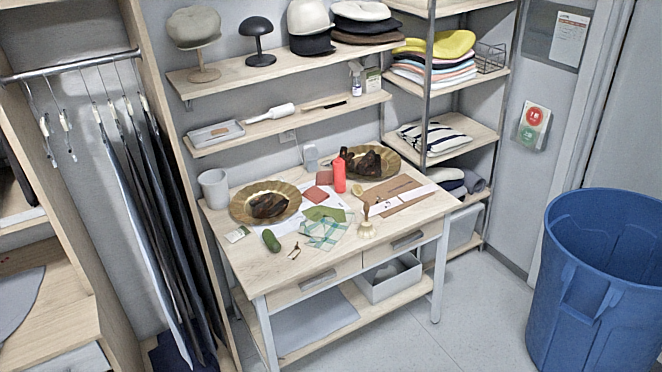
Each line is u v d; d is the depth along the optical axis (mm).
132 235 2048
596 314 1685
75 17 1561
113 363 1553
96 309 1528
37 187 1337
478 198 2588
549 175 2268
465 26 2452
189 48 1561
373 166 2212
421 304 2563
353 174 2192
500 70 2213
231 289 2396
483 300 2560
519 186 2470
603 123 2064
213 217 2010
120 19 1630
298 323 2169
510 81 2255
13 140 1250
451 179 2436
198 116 1950
